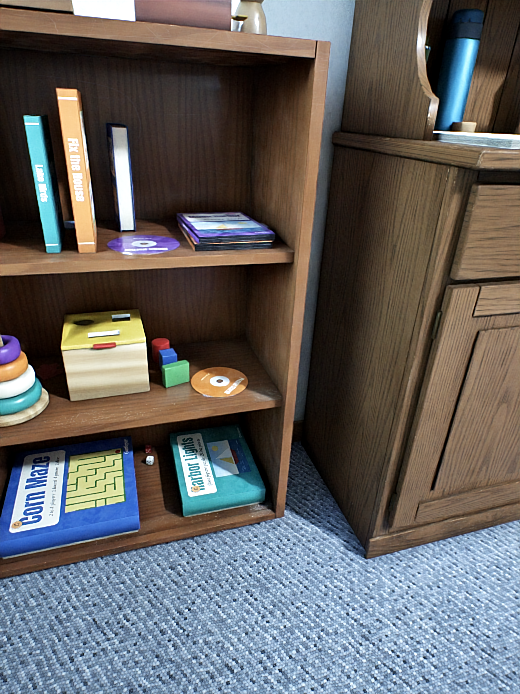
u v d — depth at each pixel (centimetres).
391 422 88.9
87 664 81.0
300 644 85.8
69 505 96.2
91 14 79.0
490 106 105.5
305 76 67.5
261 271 97.3
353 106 92.7
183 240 81.0
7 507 95.0
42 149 64.0
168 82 85.3
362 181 90.4
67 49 71.4
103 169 88.6
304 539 107.1
